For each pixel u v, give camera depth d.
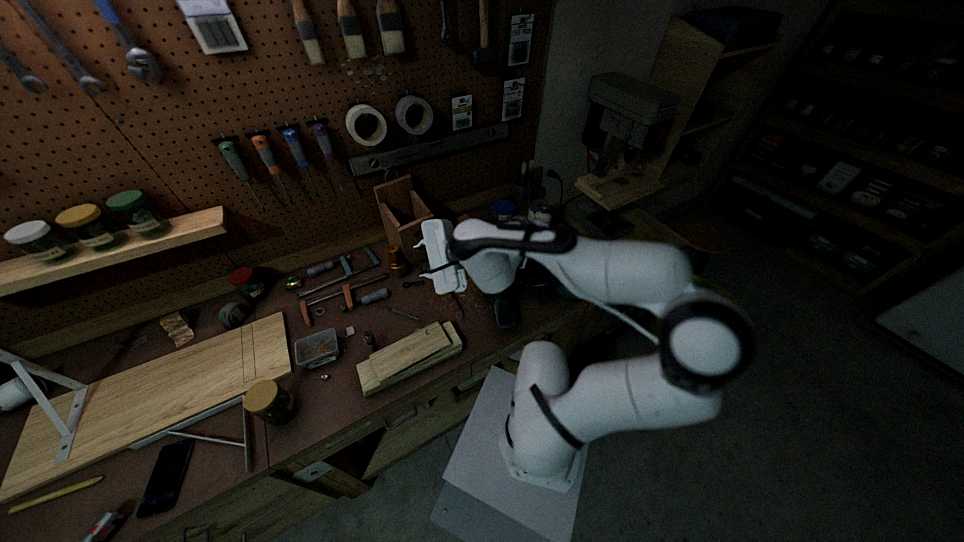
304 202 1.032
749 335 0.369
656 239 1.522
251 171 0.896
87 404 0.832
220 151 0.830
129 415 0.814
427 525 1.363
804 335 2.025
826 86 2.298
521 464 0.549
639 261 0.474
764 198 2.480
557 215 1.712
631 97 1.183
